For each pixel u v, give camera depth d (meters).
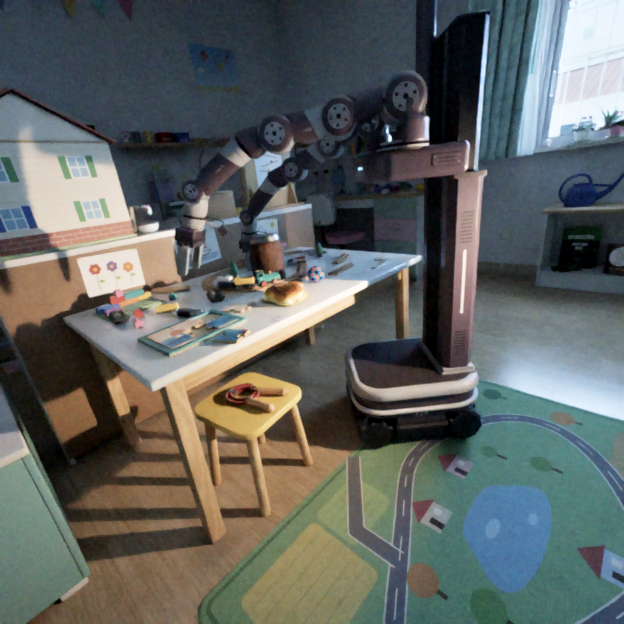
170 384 0.804
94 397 1.365
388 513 1.018
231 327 0.957
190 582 0.904
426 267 1.271
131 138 2.969
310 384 1.711
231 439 1.398
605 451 1.145
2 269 1.102
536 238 2.812
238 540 0.995
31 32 2.430
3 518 0.764
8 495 0.762
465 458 1.175
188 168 3.370
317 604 0.823
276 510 1.072
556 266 2.548
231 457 1.304
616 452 1.138
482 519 0.972
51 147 1.154
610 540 0.892
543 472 1.093
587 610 0.766
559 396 1.426
